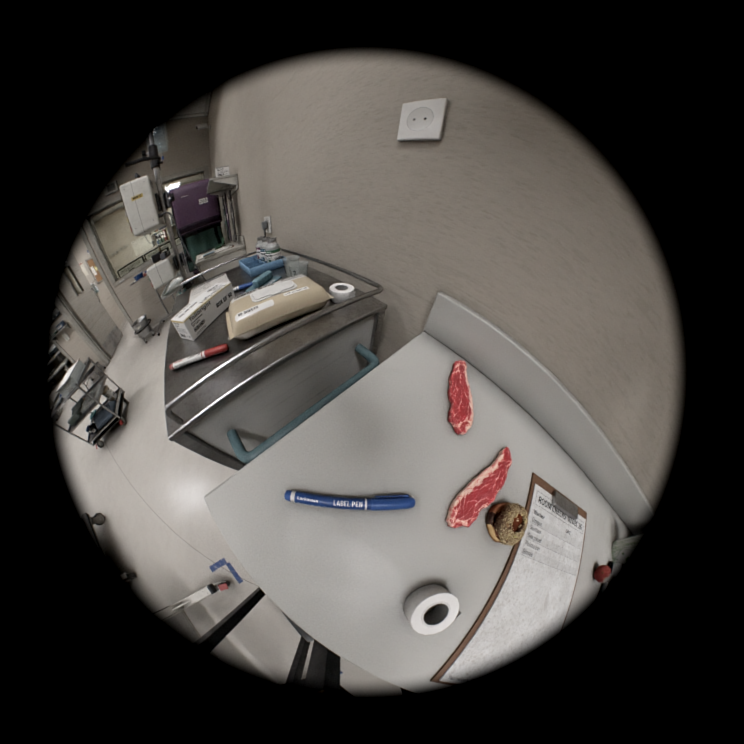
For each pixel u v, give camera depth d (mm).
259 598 247
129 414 700
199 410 163
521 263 160
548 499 134
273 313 249
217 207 810
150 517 348
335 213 332
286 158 275
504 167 86
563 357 166
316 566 101
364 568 105
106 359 832
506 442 205
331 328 287
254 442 302
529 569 72
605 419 115
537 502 135
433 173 156
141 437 653
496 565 93
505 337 225
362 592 86
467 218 177
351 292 329
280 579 83
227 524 106
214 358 219
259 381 235
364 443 195
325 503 138
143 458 569
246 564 83
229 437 214
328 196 307
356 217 306
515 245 152
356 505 140
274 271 449
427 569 103
